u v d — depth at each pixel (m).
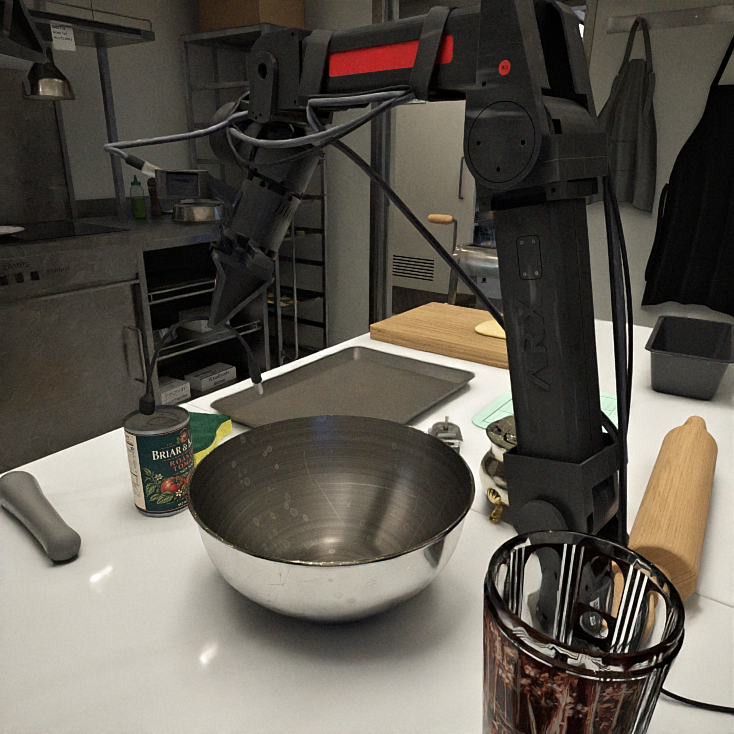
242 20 2.664
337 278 3.324
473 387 0.991
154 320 2.806
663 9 2.110
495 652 0.287
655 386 0.973
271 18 2.656
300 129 0.602
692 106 2.138
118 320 2.327
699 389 0.939
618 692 0.254
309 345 3.596
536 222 0.390
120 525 0.619
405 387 0.986
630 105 2.227
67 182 2.586
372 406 0.911
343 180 3.118
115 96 2.711
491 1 0.358
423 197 4.265
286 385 0.978
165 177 0.532
